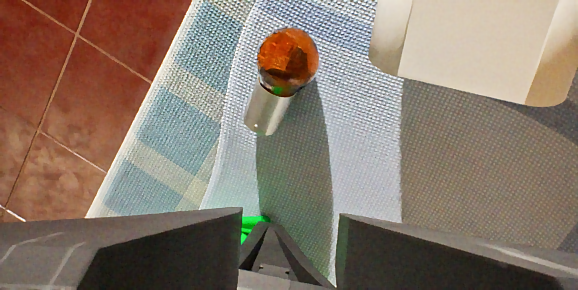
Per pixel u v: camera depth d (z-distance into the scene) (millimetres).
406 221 306
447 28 199
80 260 54
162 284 74
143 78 1403
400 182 297
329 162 303
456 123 277
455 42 200
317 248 327
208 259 95
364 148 294
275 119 282
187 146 321
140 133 326
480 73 203
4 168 1626
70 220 80
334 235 321
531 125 269
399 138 288
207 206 333
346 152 298
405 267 89
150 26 1339
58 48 1424
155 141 325
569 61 197
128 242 62
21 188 1642
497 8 193
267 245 295
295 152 305
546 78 199
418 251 85
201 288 93
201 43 293
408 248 88
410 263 87
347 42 273
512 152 277
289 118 298
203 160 322
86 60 1419
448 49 202
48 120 1522
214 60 295
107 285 59
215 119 309
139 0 1319
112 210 353
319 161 304
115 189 346
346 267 116
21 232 65
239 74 294
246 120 287
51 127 1529
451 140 281
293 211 321
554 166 275
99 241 61
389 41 207
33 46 1439
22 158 1596
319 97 289
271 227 305
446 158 286
